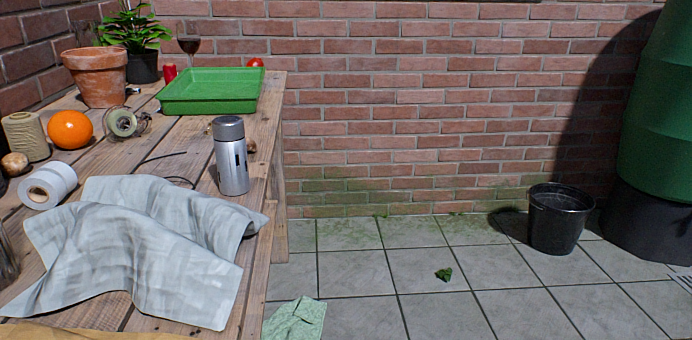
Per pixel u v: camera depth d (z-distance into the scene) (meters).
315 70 1.888
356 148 2.061
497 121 2.074
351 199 2.177
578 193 1.997
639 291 1.735
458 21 1.860
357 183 2.141
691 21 1.588
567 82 2.023
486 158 2.152
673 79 1.656
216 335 0.437
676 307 1.654
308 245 1.989
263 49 1.830
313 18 1.798
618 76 2.036
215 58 1.825
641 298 1.697
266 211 1.637
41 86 1.140
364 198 2.182
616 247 2.016
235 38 1.801
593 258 1.933
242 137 0.676
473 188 2.222
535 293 1.716
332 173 2.104
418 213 2.252
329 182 2.125
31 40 1.100
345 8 1.792
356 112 1.985
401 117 2.017
